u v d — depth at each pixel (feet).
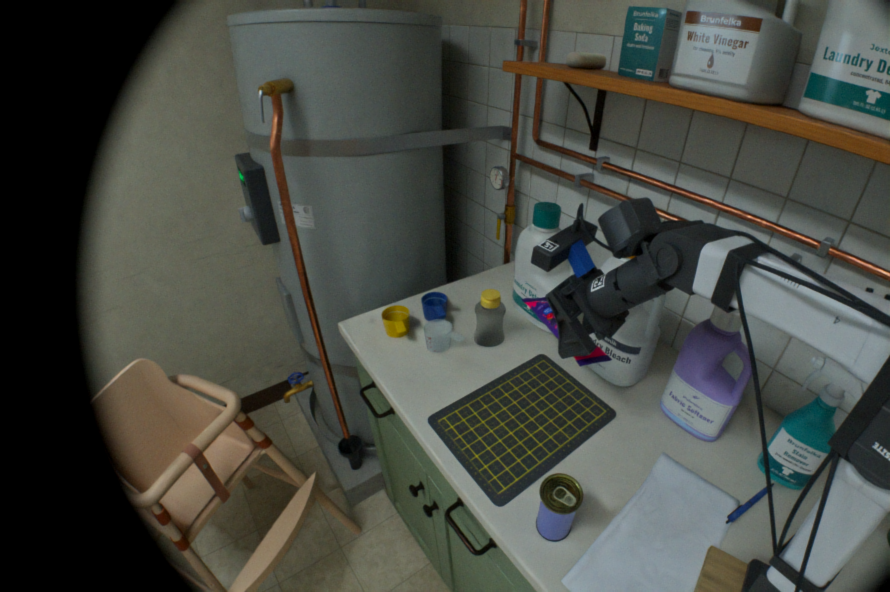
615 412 2.538
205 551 3.806
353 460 4.532
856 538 0.980
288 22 2.448
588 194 3.341
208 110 3.691
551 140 3.456
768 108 1.712
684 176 2.661
